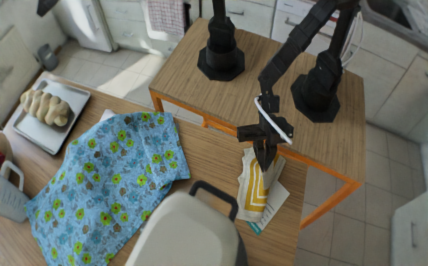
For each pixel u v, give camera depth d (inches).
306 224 40.66
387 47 44.85
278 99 19.26
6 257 19.91
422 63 41.25
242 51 34.84
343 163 24.63
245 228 21.71
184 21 66.40
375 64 50.12
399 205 52.66
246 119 28.67
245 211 22.46
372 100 58.62
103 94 32.13
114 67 89.16
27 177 25.60
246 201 22.99
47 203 22.19
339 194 28.03
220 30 29.50
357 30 46.63
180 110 75.27
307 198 57.70
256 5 55.44
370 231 50.60
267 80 18.60
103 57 93.51
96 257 20.21
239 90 31.18
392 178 57.31
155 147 26.53
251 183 23.51
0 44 64.88
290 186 23.54
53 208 21.94
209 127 71.25
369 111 62.07
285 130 16.46
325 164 24.90
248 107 29.61
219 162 25.57
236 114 29.15
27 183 25.14
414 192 53.72
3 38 65.52
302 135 27.00
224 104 30.07
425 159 56.78
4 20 65.81
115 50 93.77
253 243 20.90
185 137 27.48
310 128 27.44
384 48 45.54
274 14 55.88
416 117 52.90
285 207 22.43
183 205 9.68
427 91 45.12
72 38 104.54
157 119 28.41
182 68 34.05
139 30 79.74
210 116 30.30
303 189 23.23
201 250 8.56
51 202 22.26
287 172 24.39
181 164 25.37
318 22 16.48
